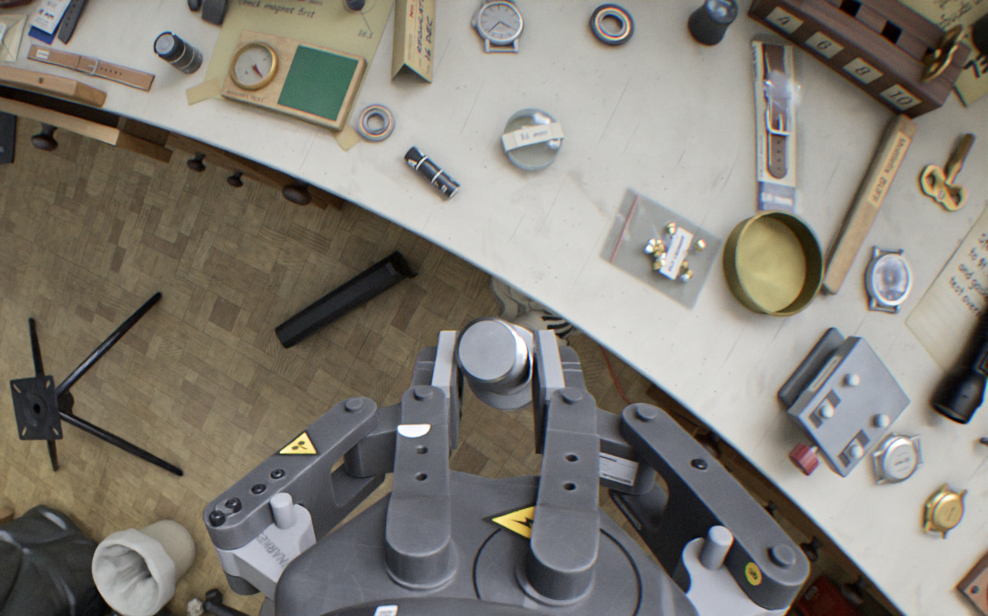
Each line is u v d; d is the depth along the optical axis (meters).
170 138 0.769
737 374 0.278
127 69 0.459
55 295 1.740
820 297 0.221
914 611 0.209
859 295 0.200
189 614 1.816
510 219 0.344
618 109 0.268
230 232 1.366
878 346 0.199
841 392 0.204
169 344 1.575
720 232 0.256
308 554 0.109
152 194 1.443
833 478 0.244
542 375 0.124
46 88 0.460
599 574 0.079
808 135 0.188
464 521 0.100
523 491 0.099
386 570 0.097
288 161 0.420
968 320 0.146
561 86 0.285
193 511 1.717
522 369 0.136
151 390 1.659
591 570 0.074
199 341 1.521
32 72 0.461
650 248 0.284
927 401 0.181
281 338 1.296
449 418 0.138
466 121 0.334
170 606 1.895
